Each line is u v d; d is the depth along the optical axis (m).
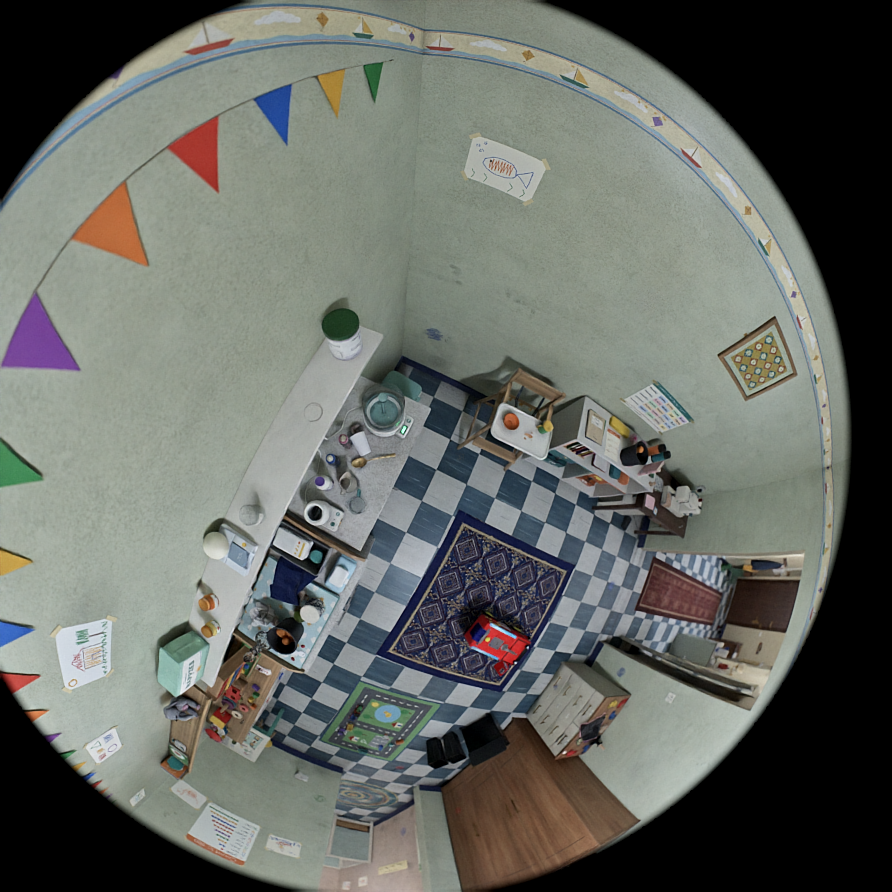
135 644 0.371
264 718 1.554
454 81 0.281
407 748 1.508
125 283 0.208
